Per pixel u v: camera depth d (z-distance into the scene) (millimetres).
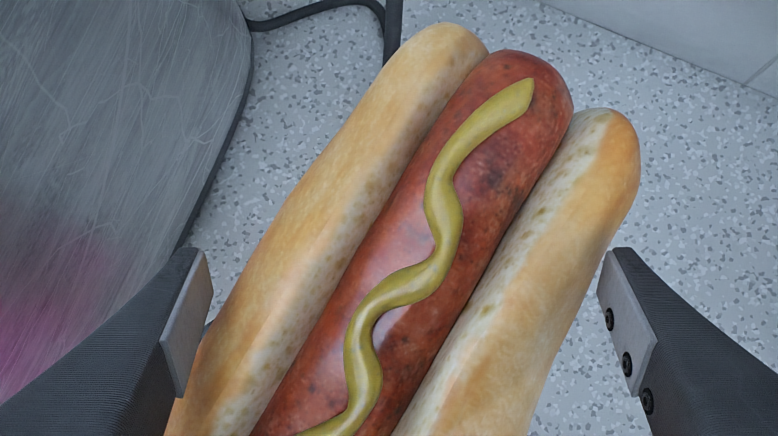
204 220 342
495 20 362
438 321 111
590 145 110
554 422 314
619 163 108
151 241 297
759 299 324
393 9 213
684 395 88
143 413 90
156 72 251
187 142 296
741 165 339
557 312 110
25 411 84
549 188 112
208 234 340
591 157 109
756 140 342
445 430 104
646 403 99
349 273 115
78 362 91
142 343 95
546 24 360
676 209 335
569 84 352
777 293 324
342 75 358
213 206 344
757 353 318
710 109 346
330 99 355
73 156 222
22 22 182
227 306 120
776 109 345
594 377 318
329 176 116
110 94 229
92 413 84
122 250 275
